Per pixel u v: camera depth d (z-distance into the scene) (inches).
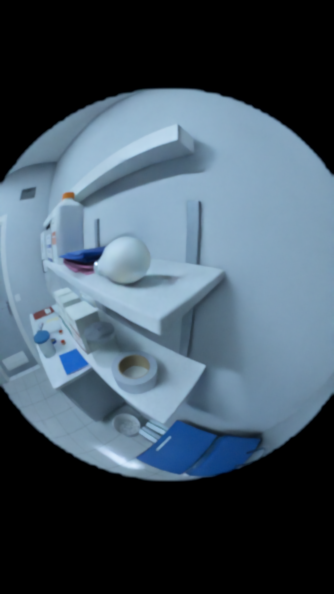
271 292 9.45
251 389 12.12
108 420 35.18
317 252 6.30
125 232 16.79
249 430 13.28
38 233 44.25
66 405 34.74
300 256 7.37
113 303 5.61
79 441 18.15
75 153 22.08
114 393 38.13
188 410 20.55
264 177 7.07
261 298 10.05
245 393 12.70
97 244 20.49
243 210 9.07
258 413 11.87
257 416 12.01
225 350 13.13
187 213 11.29
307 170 4.02
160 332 4.50
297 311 8.28
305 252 7.02
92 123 15.52
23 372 37.59
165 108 7.47
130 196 14.85
